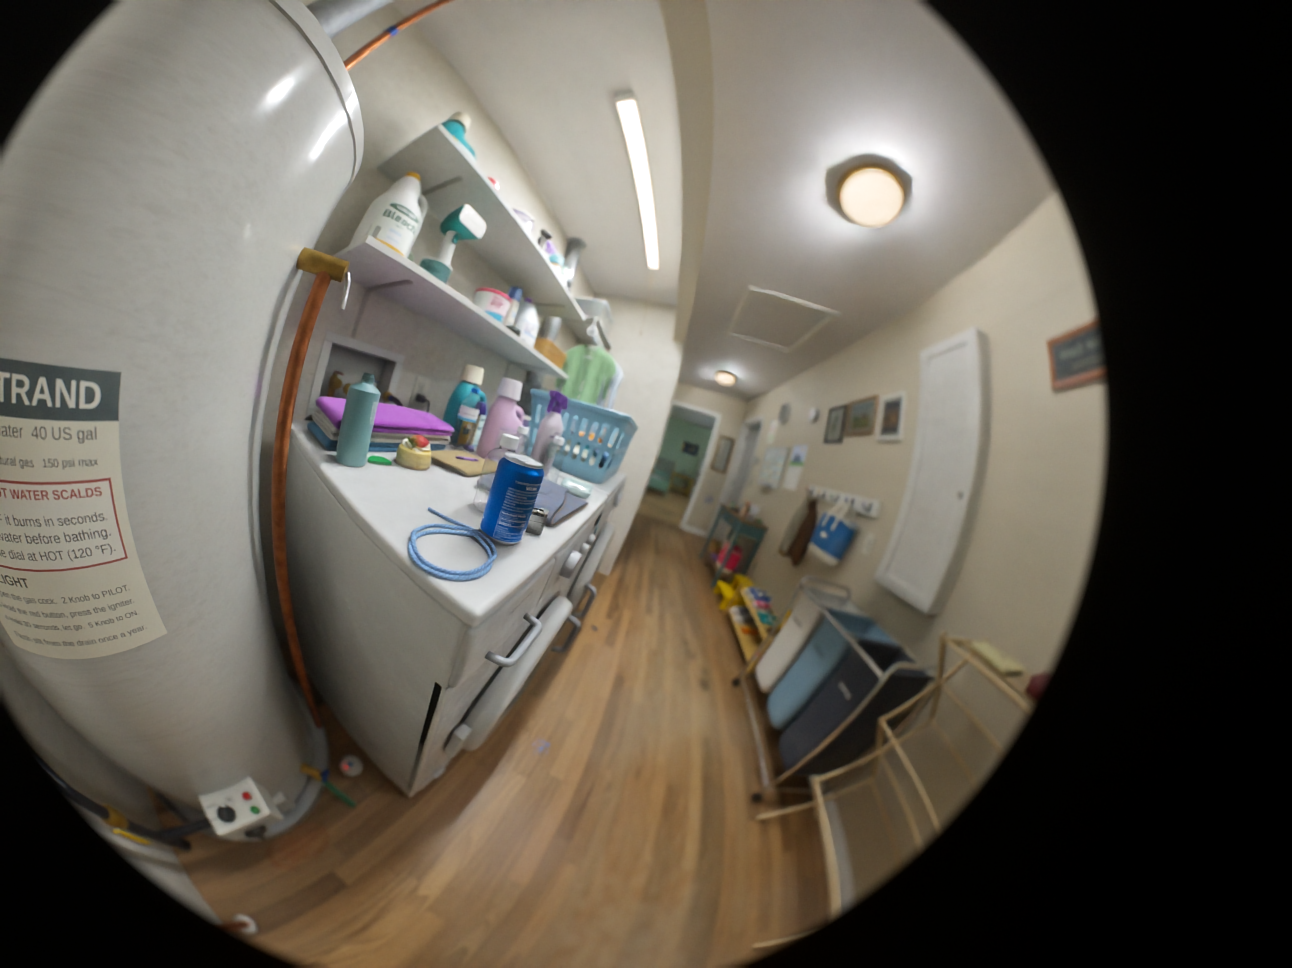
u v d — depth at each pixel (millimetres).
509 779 390
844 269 621
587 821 238
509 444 420
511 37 310
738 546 2090
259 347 206
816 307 980
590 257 1715
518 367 1557
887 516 521
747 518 2030
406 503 361
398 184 450
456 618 203
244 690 141
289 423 265
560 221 1401
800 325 1252
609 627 1327
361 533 281
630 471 2018
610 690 838
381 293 711
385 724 270
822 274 755
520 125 730
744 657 994
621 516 2012
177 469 113
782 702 423
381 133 451
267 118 68
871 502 656
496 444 799
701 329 2098
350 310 655
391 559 250
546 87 514
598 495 759
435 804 258
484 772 404
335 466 382
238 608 180
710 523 3597
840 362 1164
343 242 550
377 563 262
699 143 401
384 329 779
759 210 692
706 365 2878
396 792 262
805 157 331
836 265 641
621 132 645
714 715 617
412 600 230
